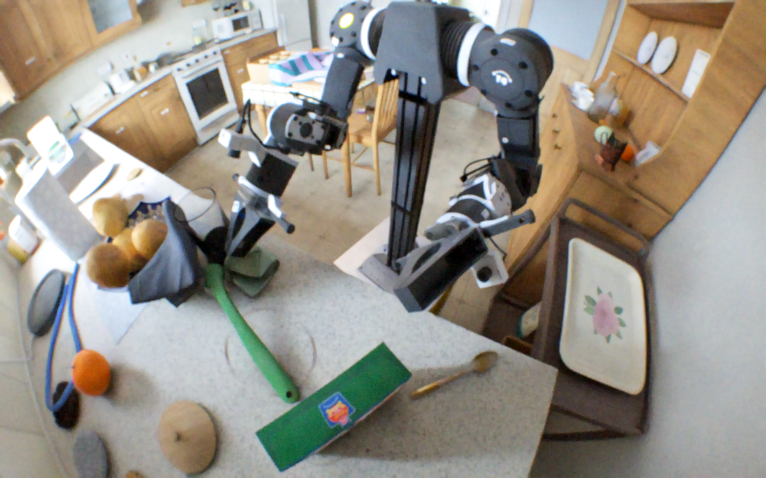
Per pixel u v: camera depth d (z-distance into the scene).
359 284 0.387
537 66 0.244
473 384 0.303
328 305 0.366
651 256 0.681
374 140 1.464
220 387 0.288
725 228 0.327
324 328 0.346
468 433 0.268
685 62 0.432
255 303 0.362
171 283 0.297
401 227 0.706
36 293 0.303
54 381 0.224
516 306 1.201
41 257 0.383
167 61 1.638
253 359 0.297
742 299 0.231
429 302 0.205
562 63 1.851
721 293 0.309
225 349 0.318
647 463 0.315
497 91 0.307
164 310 0.344
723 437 0.148
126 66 1.412
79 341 0.285
